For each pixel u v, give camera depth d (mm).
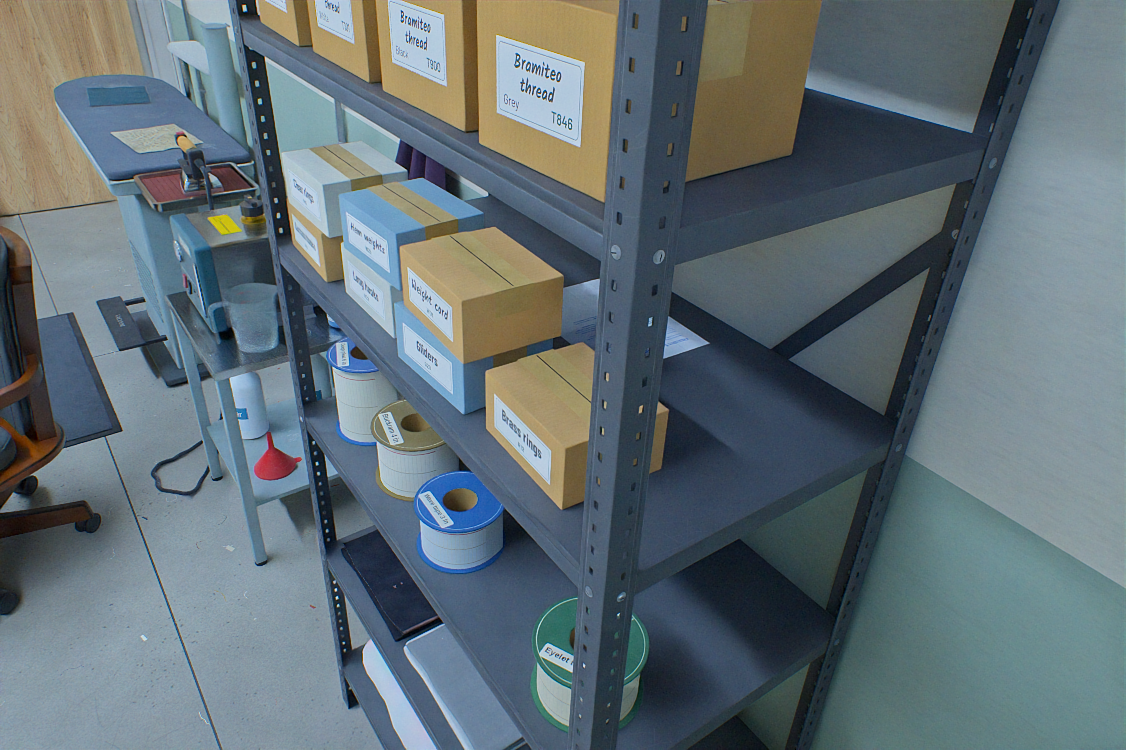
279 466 2322
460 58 708
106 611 2175
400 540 1241
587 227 594
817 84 956
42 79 4143
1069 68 739
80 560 2322
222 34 2695
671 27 481
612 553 702
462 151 717
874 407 1017
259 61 1215
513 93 648
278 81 2589
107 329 3401
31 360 2044
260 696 1975
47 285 3706
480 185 708
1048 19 716
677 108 513
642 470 673
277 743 1875
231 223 2128
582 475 805
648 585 767
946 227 850
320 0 926
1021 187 800
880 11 869
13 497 2531
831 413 980
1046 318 815
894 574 1067
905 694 1111
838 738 1250
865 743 1203
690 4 481
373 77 876
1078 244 772
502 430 884
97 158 2528
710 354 1086
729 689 1042
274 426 2529
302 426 1532
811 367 1083
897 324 956
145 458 2709
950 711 1056
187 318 2189
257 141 1239
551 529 791
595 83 569
